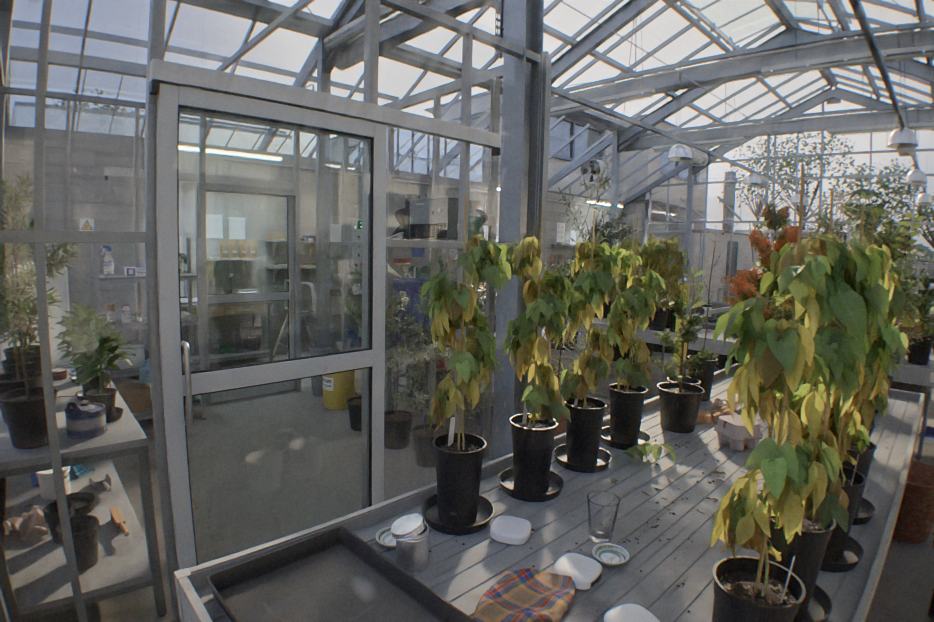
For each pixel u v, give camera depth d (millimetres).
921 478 2659
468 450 1480
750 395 852
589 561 1240
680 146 5412
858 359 960
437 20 2572
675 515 1523
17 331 1754
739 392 833
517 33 3053
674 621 1056
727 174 19850
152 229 1789
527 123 3216
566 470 1854
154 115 1752
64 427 1943
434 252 4061
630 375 2044
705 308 11320
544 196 3236
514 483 1695
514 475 1690
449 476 1432
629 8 5862
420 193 8648
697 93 8182
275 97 1993
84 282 5491
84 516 2005
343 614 1068
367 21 2336
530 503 1604
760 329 752
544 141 3188
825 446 773
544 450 1632
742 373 821
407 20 4363
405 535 1222
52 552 1983
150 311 1809
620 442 2095
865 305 709
